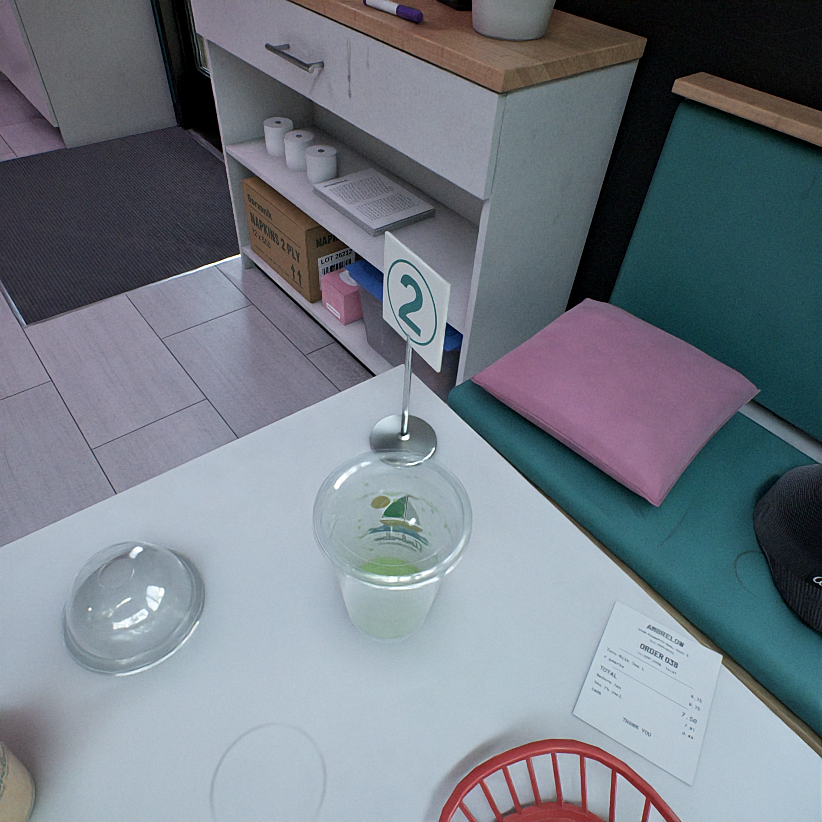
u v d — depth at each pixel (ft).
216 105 5.505
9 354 5.580
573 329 3.241
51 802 1.178
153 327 5.954
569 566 1.598
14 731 1.260
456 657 1.415
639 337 3.169
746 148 2.962
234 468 1.766
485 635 1.456
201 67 8.668
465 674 1.389
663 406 2.856
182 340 5.841
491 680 1.383
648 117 3.512
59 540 1.574
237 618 1.453
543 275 4.103
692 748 1.301
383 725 1.305
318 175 5.182
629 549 2.726
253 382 5.487
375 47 3.402
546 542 1.646
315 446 1.840
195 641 1.410
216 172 8.326
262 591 1.505
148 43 8.451
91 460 4.780
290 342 5.902
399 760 1.260
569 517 2.993
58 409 5.138
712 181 3.158
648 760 1.284
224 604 1.476
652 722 1.334
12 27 7.741
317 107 6.030
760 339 3.316
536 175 3.407
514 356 3.157
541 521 1.692
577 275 4.427
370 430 1.897
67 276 6.471
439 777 1.242
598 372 2.996
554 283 4.264
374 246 4.632
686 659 1.438
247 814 1.181
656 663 1.426
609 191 3.922
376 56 3.428
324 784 1.223
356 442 1.860
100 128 8.699
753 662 2.414
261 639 1.421
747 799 1.243
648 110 3.495
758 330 3.303
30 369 5.457
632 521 2.798
